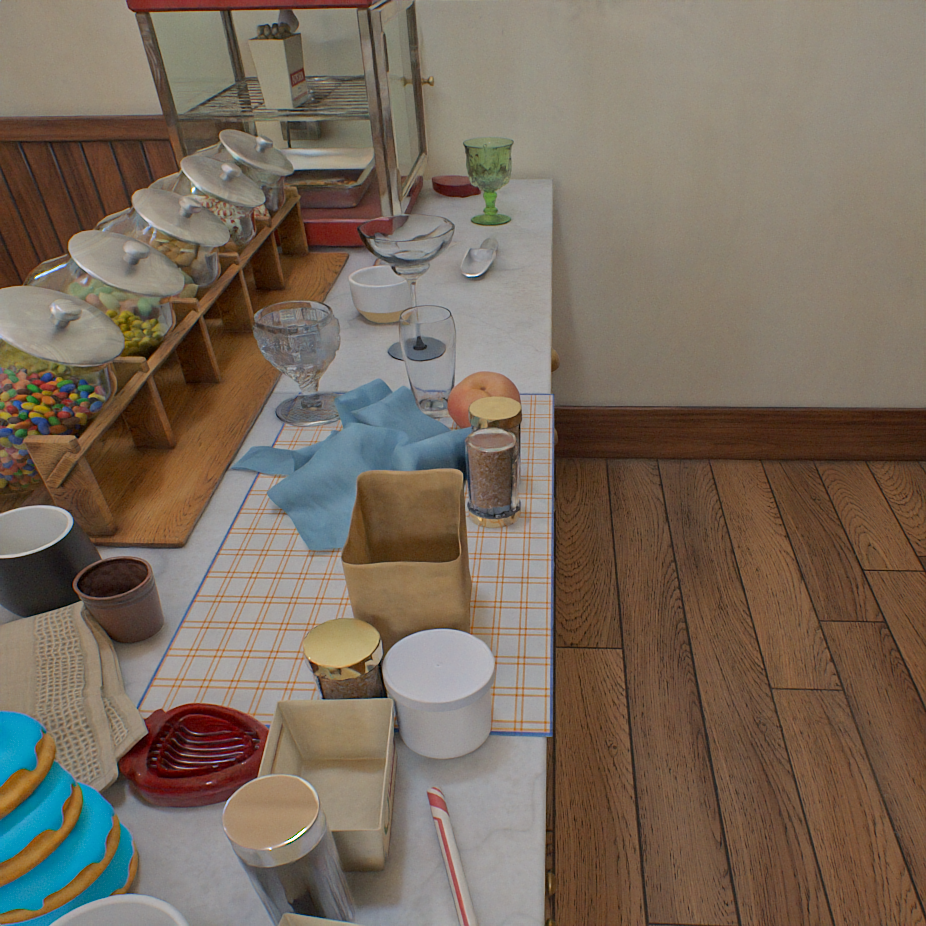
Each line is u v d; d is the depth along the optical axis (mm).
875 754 1589
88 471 788
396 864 557
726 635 1853
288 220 1448
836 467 2380
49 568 712
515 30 1723
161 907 467
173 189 1982
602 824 1483
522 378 1116
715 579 2005
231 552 829
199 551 833
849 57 1725
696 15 1689
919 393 2259
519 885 544
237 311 1207
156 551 834
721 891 1378
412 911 531
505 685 681
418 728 601
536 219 1663
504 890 541
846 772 1558
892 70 1737
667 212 1961
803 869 1406
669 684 1742
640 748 1613
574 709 1694
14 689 663
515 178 1926
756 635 1851
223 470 936
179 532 841
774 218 1958
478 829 577
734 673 1762
